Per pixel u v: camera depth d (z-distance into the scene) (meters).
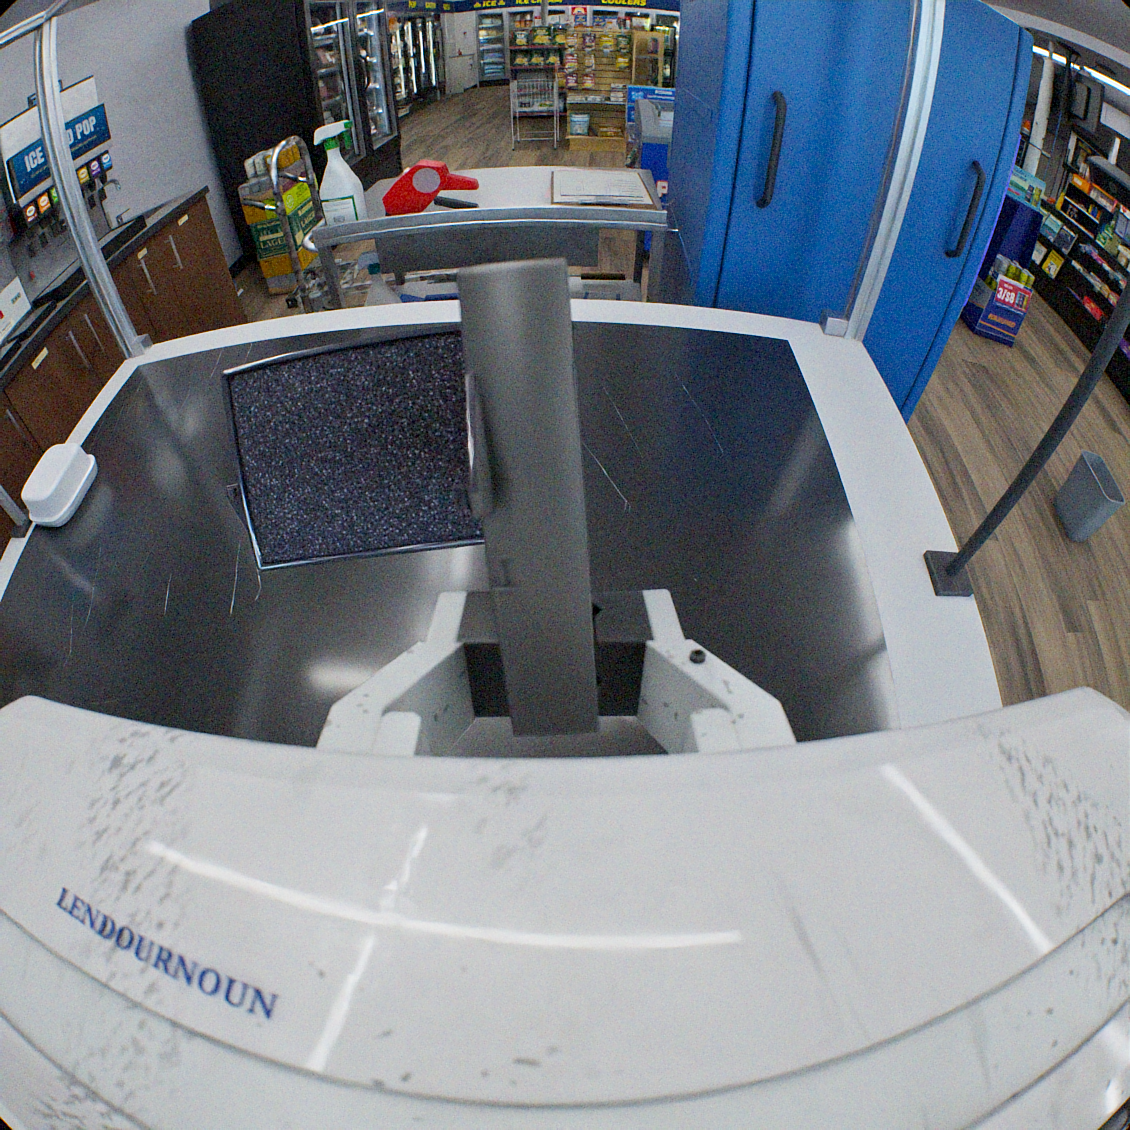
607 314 0.848
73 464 0.614
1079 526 1.528
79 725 0.053
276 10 1.313
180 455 0.684
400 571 0.568
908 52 0.382
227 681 0.492
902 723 0.470
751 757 0.057
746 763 0.056
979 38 0.355
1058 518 1.665
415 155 4.251
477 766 0.057
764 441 0.678
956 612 0.538
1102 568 1.522
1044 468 1.831
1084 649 1.327
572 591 0.070
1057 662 1.311
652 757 0.059
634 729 0.476
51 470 0.594
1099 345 0.266
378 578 0.563
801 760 0.056
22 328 0.906
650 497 0.622
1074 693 0.059
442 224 0.966
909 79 0.417
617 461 0.653
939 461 1.801
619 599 0.099
